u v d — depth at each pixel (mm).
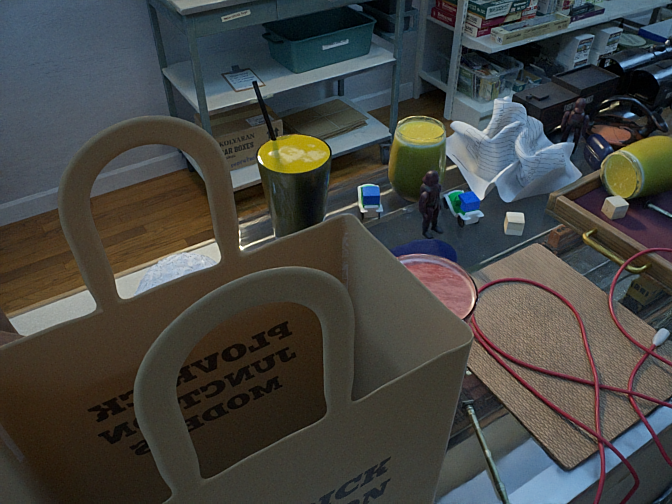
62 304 720
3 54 1982
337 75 2191
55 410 373
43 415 370
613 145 908
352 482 353
